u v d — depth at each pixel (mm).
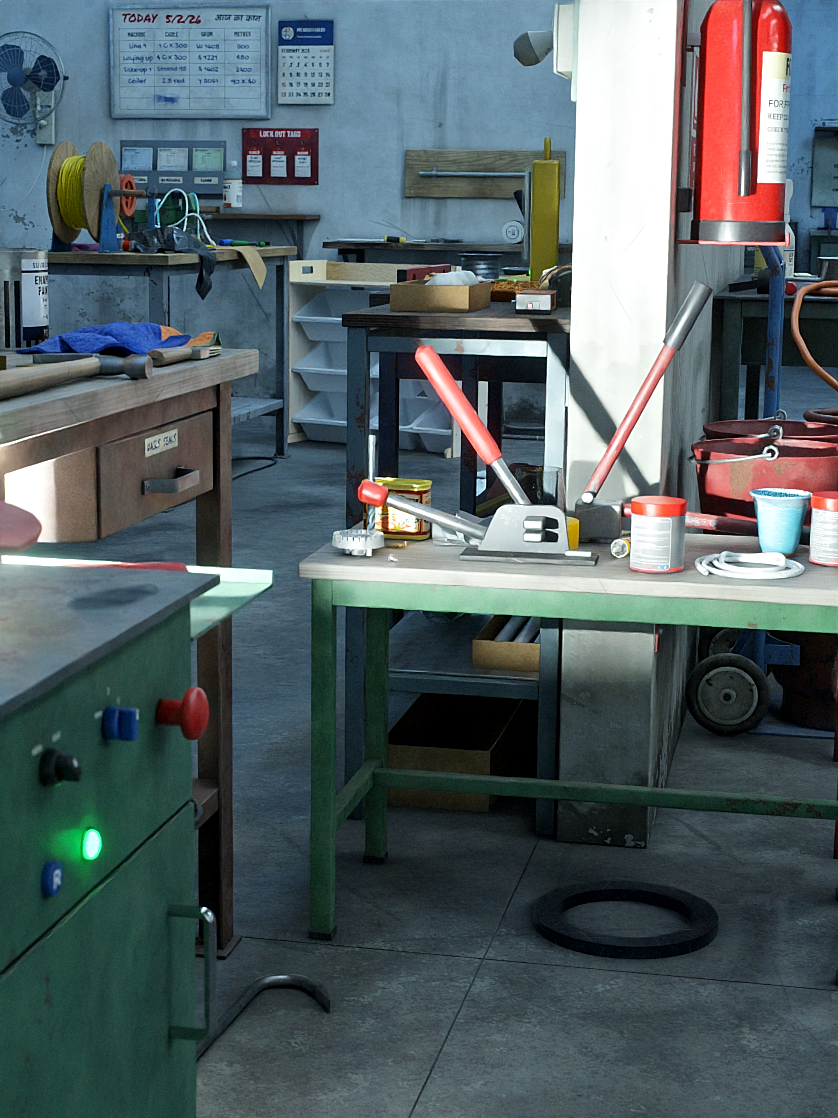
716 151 3080
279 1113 2258
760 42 3034
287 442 8071
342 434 8483
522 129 9119
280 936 2804
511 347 3146
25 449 1979
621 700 3172
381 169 9286
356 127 9276
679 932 2788
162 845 1481
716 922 2829
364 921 2867
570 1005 2575
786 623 2581
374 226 9341
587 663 3172
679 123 3123
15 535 1281
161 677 1465
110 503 2233
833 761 3730
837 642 3859
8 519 1344
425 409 8467
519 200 6034
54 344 2552
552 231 4046
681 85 3125
